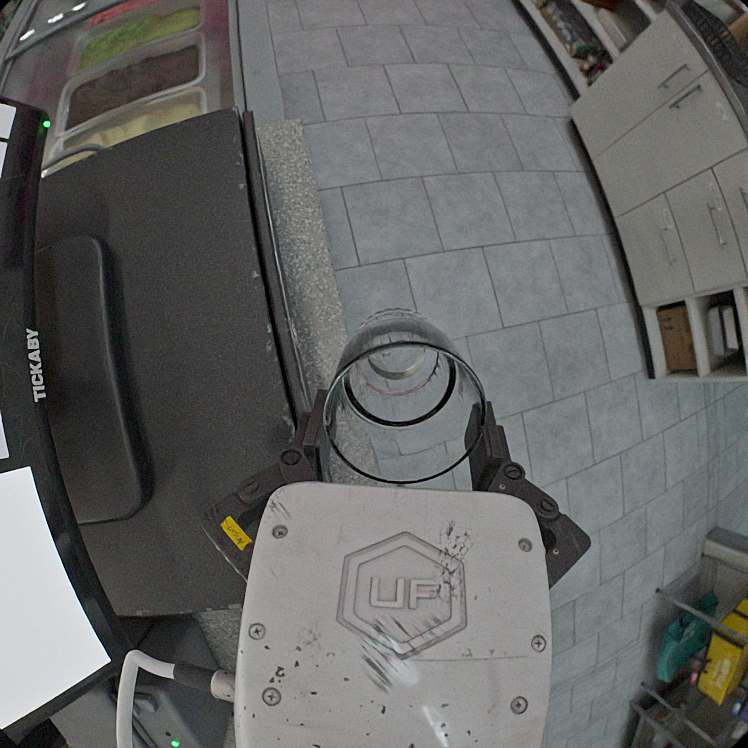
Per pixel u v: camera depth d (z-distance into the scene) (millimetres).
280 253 345
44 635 105
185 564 241
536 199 1417
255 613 92
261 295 256
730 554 1326
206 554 244
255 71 387
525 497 148
